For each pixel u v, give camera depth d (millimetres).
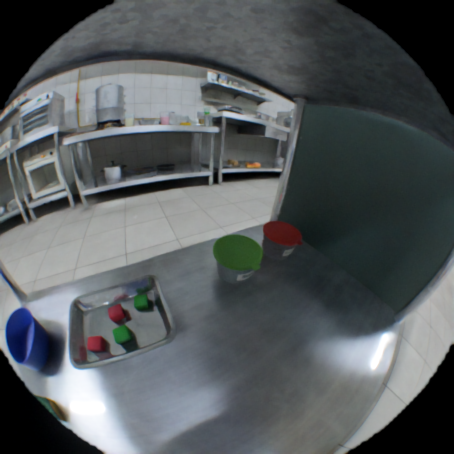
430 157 158
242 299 351
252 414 142
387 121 243
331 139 437
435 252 192
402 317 231
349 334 256
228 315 313
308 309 327
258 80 326
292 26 83
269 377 201
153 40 126
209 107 1732
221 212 1162
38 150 774
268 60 205
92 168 1311
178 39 138
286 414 135
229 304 337
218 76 1413
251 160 2634
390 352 178
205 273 412
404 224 291
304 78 248
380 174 330
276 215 643
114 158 1463
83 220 908
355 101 259
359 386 142
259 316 314
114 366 178
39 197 816
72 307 218
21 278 363
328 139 447
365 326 264
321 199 551
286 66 214
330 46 98
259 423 126
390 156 281
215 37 140
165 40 134
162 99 1382
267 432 108
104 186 1067
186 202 1273
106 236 789
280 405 152
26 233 653
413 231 265
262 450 74
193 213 1114
